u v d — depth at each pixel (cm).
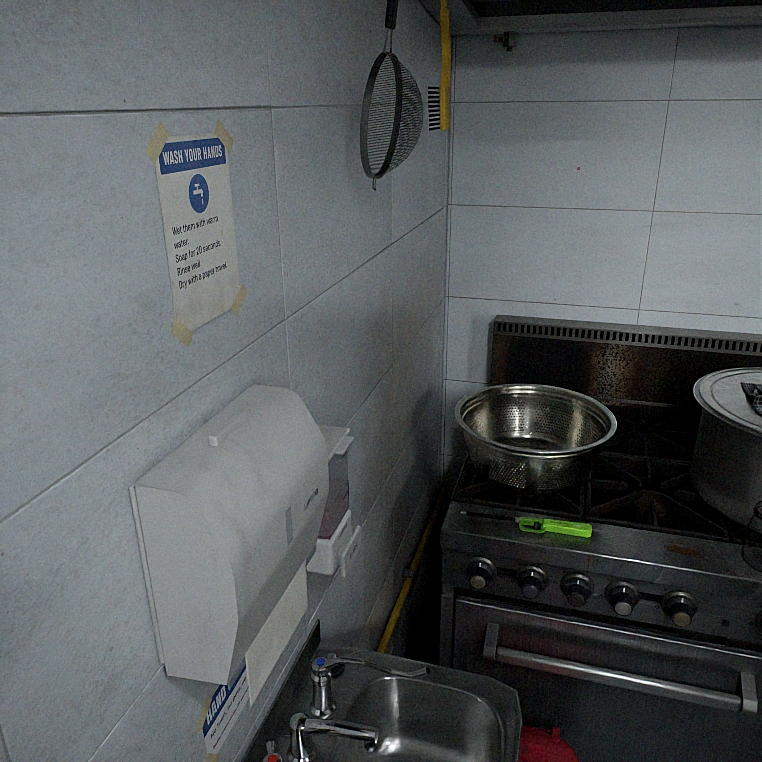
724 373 162.2
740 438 139.0
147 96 65.4
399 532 193.2
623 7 169.1
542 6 174.0
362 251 134.7
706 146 186.6
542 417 180.2
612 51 184.6
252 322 91.7
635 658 148.3
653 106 186.6
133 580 71.2
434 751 123.8
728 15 163.7
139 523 69.9
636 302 207.3
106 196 61.3
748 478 139.3
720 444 144.3
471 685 121.5
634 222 199.1
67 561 61.1
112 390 64.9
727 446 142.4
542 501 192.6
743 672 141.9
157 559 71.0
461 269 219.3
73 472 60.8
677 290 202.6
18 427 54.1
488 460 155.8
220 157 79.0
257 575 74.3
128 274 65.4
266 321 95.8
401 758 123.8
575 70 188.9
